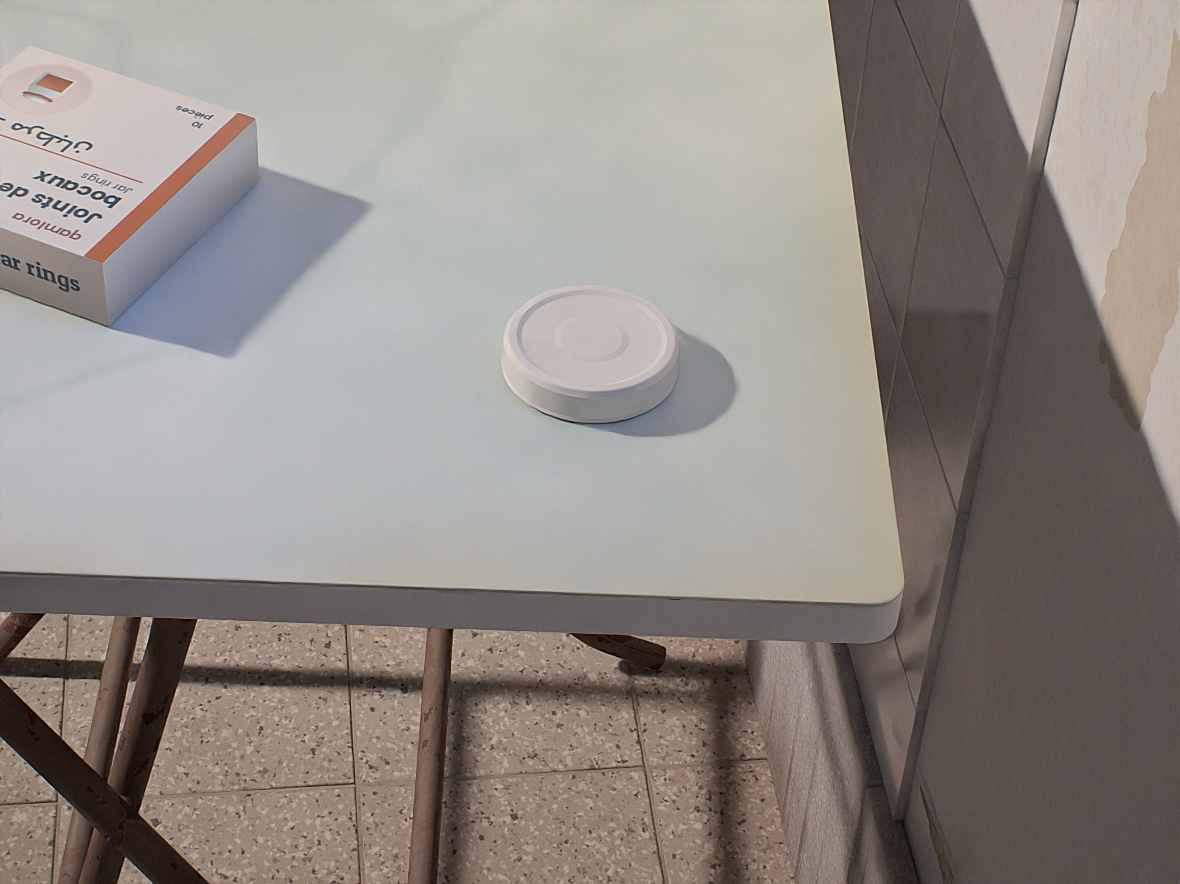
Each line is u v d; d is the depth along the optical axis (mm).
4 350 852
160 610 782
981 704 1214
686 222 929
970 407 1186
